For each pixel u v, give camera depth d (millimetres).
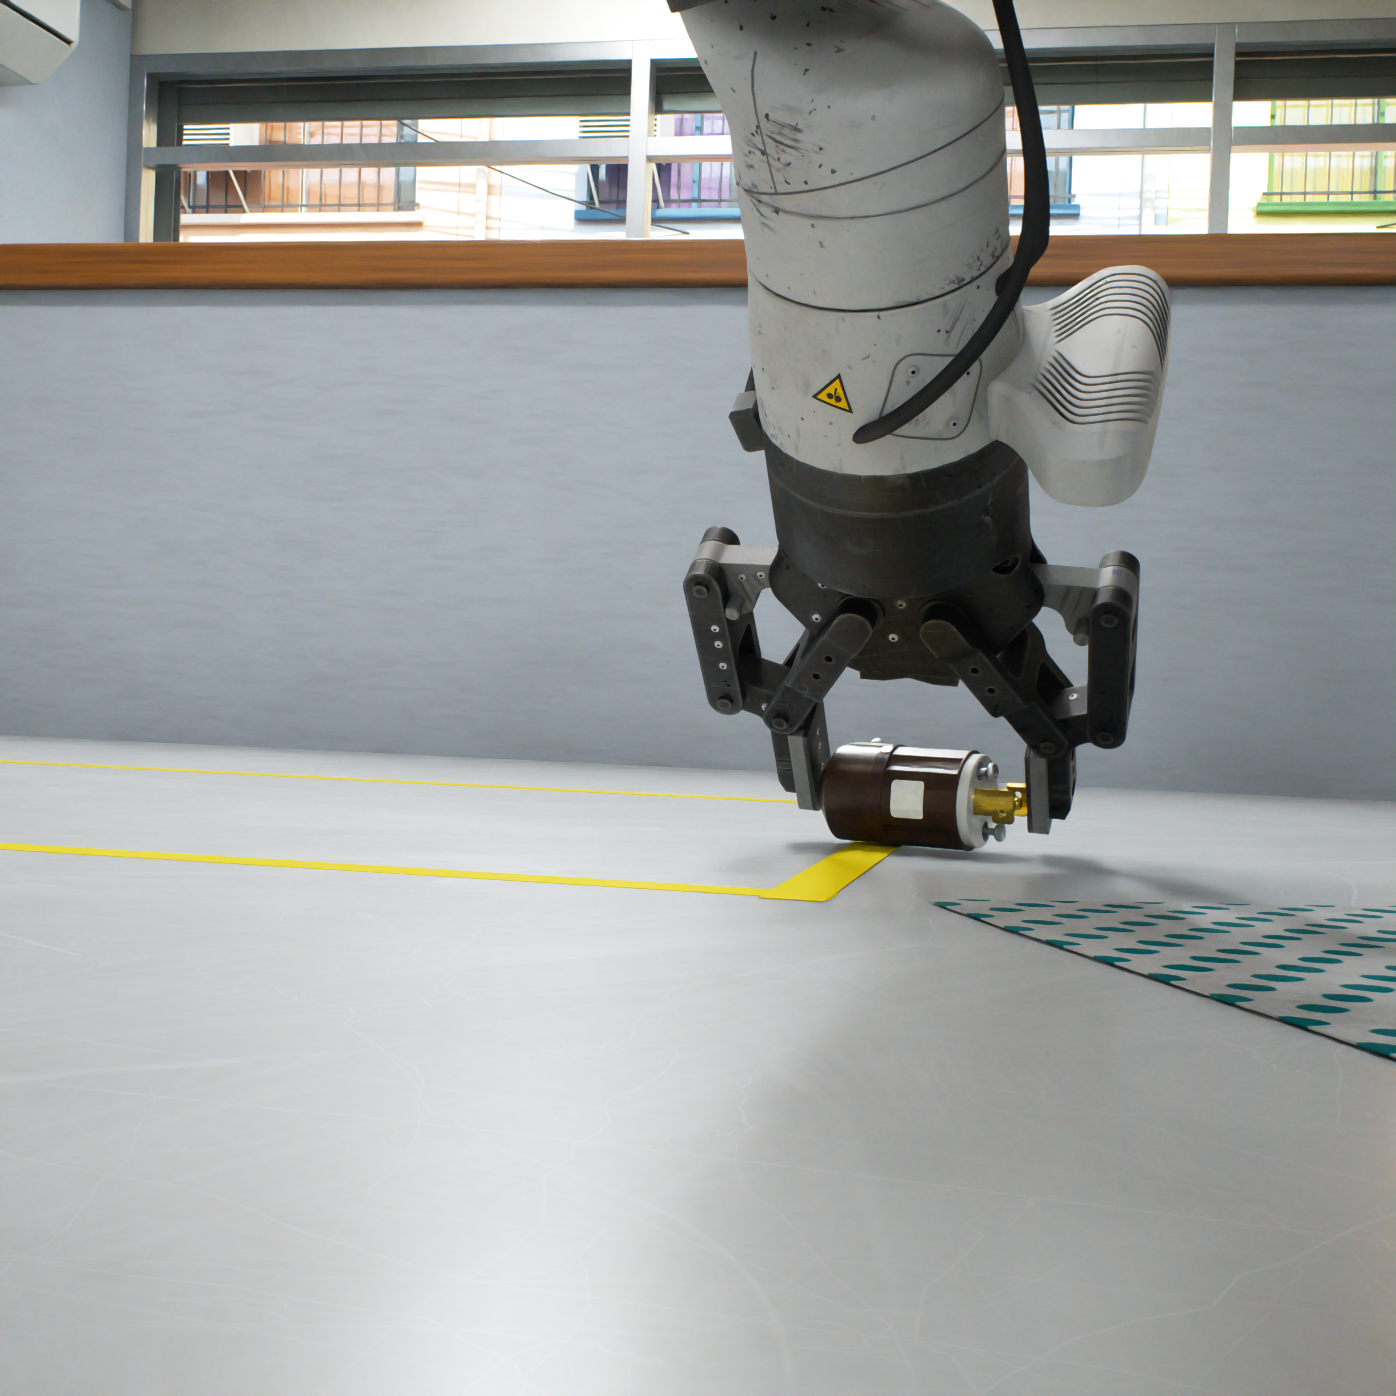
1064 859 634
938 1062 275
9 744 1177
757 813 805
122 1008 292
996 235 504
